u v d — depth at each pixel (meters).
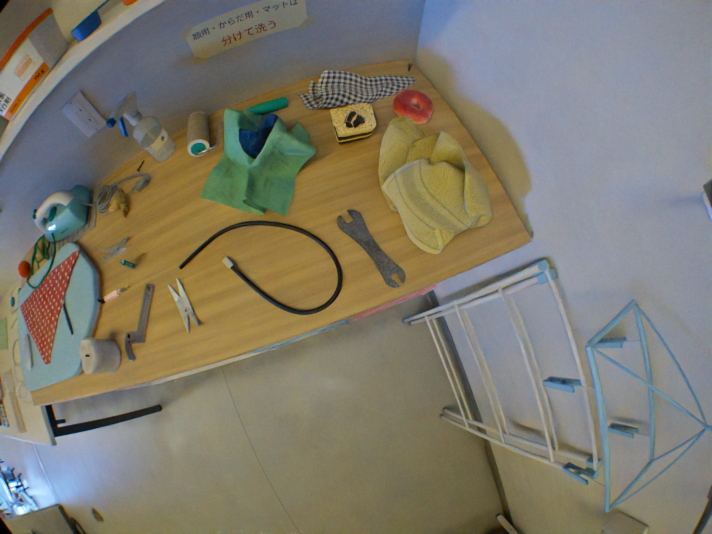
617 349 0.295
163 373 0.371
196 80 0.413
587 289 0.349
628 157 0.204
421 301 1.262
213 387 1.135
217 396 1.124
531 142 0.368
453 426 1.108
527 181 0.419
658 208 0.183
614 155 0.225
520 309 0.573
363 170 0.469
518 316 0.538
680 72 0.074
